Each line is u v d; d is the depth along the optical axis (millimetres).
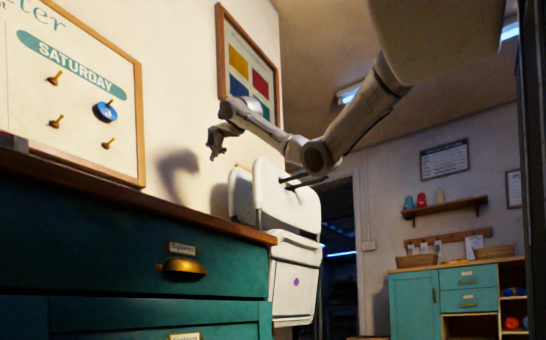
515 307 2448
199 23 1176
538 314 359
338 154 823
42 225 410
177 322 581
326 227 6322
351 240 7607
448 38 414
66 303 430
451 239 2664
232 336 713
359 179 3083
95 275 463
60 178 414
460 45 426
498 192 2510
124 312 497
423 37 411
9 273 379
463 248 2638
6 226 379
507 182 2466
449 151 2676
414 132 2819
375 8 368
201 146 1159
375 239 3010
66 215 434
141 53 967
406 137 2858
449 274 2251
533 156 344
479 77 2180
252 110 896
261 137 888
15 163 375
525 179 399
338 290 9913
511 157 2464
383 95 672
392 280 2449
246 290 751
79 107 796
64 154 759
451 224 2681
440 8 372
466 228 2625
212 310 656
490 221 2539
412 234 2841
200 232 637
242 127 974
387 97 675
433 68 464
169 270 556
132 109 917
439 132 2720
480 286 2156
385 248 2964
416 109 2497
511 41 1895
